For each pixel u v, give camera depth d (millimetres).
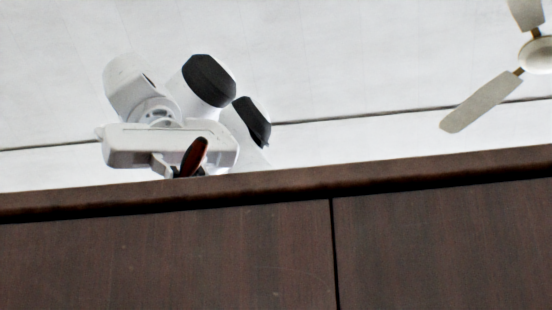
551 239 694
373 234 722
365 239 720
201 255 733
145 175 4525
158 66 3840
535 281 673
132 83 1236
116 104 1243
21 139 4260
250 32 3675
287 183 752
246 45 3740
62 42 3704
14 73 3860
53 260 749
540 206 714
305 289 699
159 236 750
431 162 744
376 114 4138
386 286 690
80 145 4296
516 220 710
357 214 736
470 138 4306
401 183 741
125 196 767
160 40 3706
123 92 1237
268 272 714
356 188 745
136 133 1214
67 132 4219
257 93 4000
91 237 759
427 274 692
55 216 775
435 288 683
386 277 695
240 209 756
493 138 4309
